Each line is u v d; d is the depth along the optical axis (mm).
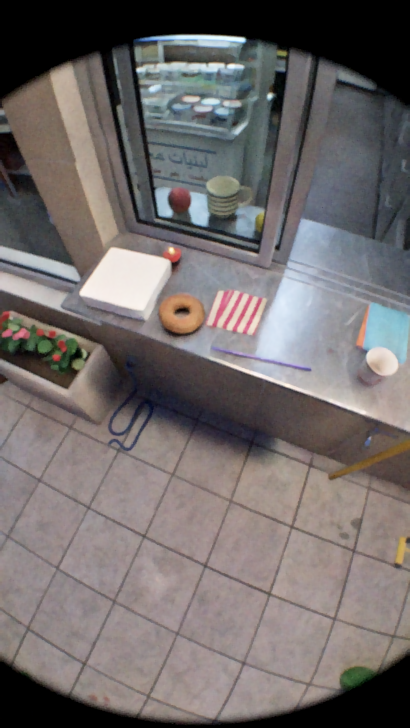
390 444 1086
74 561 1300
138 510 1399
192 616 1197
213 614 1198
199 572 1276
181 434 1557
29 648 1123
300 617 1179
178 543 1331
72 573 1277
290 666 1090
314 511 1374
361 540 1306
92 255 847
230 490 1430
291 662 1097
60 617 1192
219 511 1389
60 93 467
